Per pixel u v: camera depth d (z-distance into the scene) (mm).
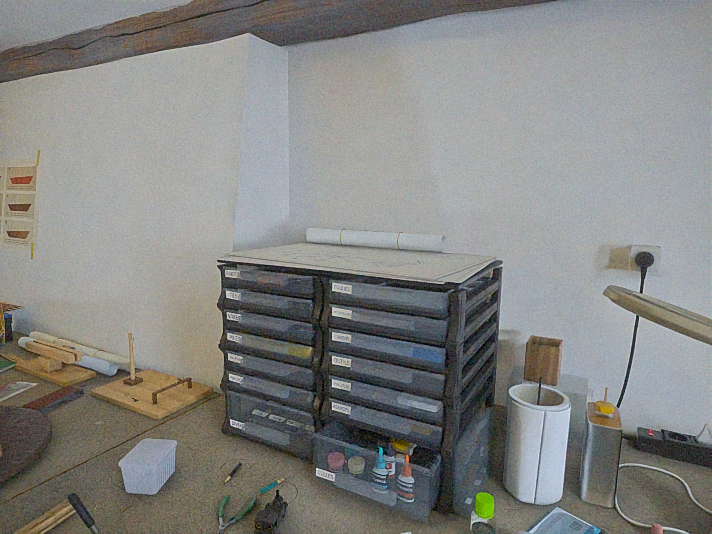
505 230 1302
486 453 1100
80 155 1827
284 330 1077
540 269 1270
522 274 1295
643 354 1176
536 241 1266
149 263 1618
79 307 1814
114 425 1208
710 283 1089
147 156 1632
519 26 1216
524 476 916
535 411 893
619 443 894
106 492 941
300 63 1558
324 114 1539
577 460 1076
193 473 1008
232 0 1397
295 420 1150
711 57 1034
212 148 1479
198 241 1503
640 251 1110
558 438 898
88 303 1786
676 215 1103
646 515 893
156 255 1601
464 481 910
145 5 1544
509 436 945
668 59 1072
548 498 917
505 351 1347
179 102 1557
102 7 1594
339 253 1149
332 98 1516
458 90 1314
